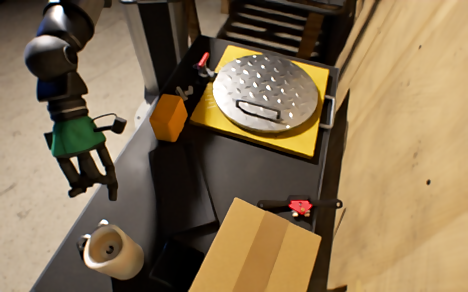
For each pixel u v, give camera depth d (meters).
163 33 1.311
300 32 2.332
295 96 0.797
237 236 0.491
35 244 1.302
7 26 2.223
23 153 1.574
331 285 0.588
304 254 0.478
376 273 0.420
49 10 0.445
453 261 0.280
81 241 0.577
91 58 2.048
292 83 0.827
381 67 0.693
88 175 0.449
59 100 0.420
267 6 2.538
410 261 0.348
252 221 0.507
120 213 0.626
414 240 0.352
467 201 0.285
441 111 0.378
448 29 0.426
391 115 0.543
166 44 1.366
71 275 0.550
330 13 1.222
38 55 0.393
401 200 0.412
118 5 2.455
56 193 1.448
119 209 0.631
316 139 0.764
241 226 0.501
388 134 0.530
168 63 1.467
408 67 0.530
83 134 0.434
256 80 0.828
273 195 0.666
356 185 0.621
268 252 0.477
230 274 0.455
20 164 1.534
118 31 2.243
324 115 0.814
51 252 1.285
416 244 0.346
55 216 1.380
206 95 0.812
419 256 0.334
